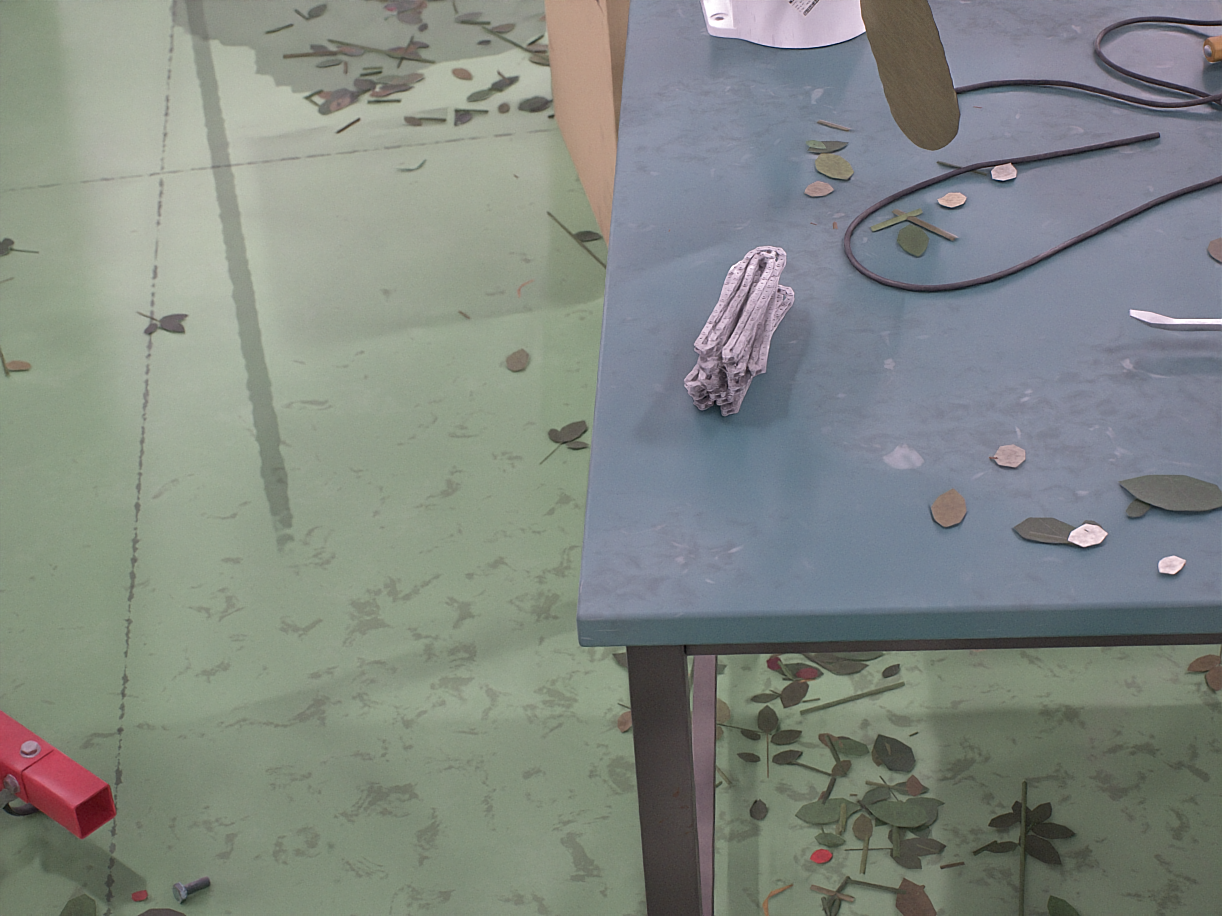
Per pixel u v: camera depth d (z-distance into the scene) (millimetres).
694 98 2258
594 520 1743
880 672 2780
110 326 3496
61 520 3120
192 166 3871
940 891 2498
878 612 1643
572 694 2783
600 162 3509
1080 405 1819
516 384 3307
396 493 3121
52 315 3531
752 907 2497
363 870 2576
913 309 1942
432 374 3340
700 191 2117
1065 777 2622
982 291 1957
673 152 2177
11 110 4072
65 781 2527
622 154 2180
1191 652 2773
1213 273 1956
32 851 2632
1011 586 1652
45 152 3943
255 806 2667
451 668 2834
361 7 4311
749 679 2784
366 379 3341
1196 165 2098
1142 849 2528
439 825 2624
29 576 3029
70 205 3794
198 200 3780
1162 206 2046
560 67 3759
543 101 3968
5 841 2647
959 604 1641
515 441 3198
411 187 3770
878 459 1780
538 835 2602
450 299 3495
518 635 2875
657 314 1960
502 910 2516
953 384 1853
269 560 3024
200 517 3106
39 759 2555
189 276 3595
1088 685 2739
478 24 4224
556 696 2782
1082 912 2462
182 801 2681
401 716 2771
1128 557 1670
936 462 1773
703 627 1656
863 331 1920
